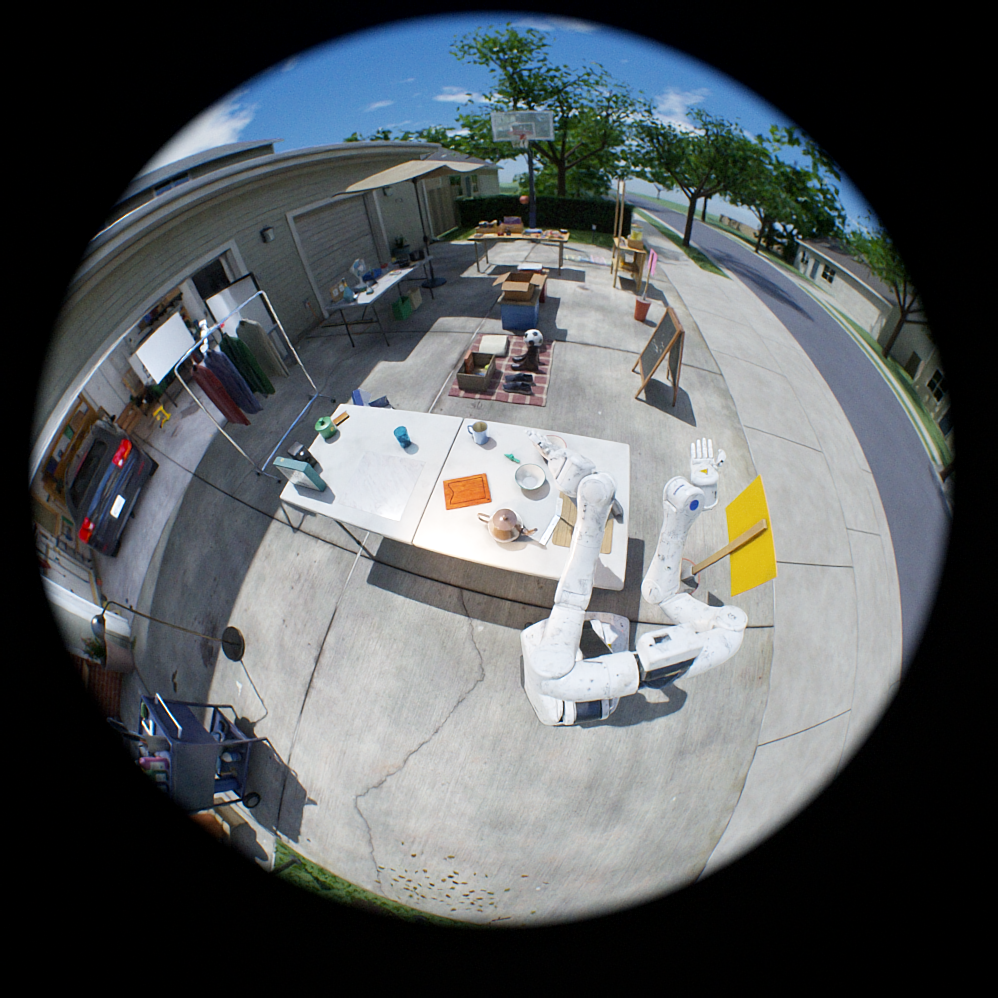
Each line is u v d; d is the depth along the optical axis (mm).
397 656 1554
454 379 2979
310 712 1285
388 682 1454
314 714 1280
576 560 716
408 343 3515
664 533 698
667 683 443
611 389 2739
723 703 1106
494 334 3459
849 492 1713
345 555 1965
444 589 1799
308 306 3990
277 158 1598
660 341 2280
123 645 1093
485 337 3247
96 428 1532
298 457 1381
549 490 1316
